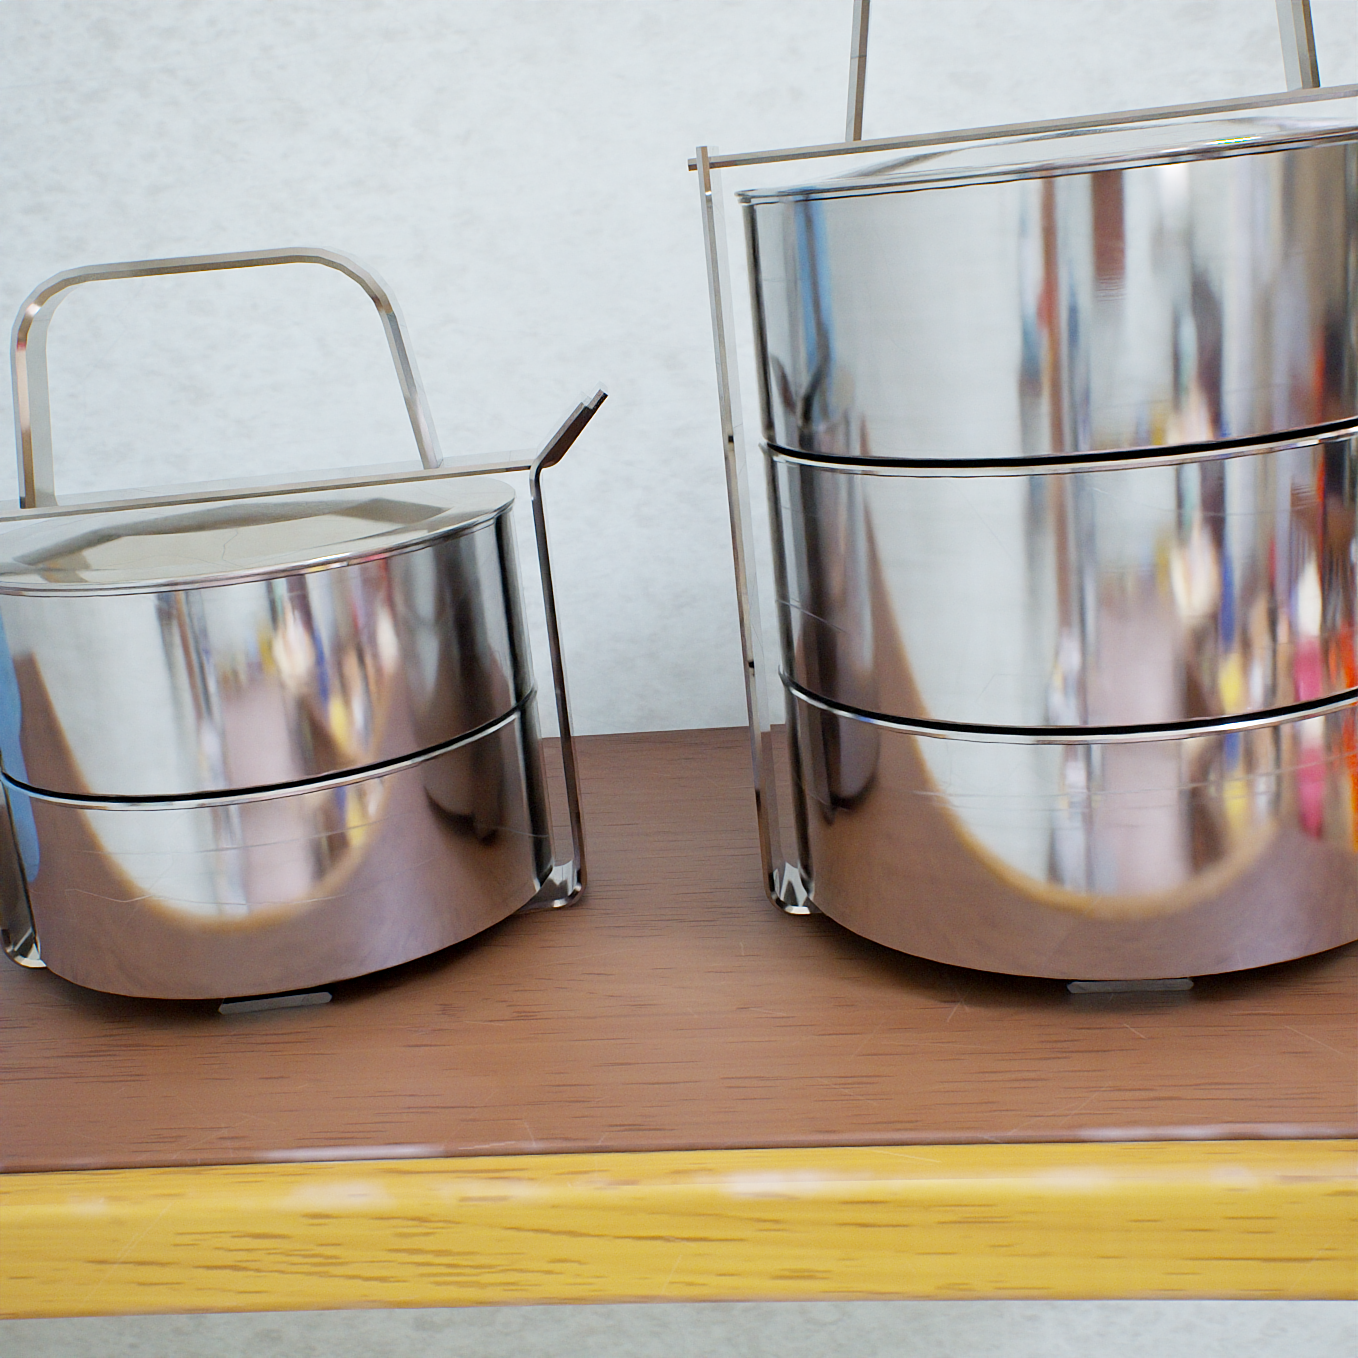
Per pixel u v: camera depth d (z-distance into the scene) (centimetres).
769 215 31.7
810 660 33.6
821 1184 27.7
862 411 30.6
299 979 34.3
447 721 34.9
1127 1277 27.4
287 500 37.2
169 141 48.5
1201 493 29.0
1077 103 45.5
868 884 33.5
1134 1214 27.1
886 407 30.3
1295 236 28.3
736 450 35.1
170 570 32.7
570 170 47.4
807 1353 56.2
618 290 48.1
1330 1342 53.9
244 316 49.6
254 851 33.6
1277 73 44.8
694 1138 29.2
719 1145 29.1
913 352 29.6
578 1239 28.4
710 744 49.4
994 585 30.0
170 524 35.8
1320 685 30.4
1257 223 28.1
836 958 35.2
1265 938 31.2
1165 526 29.1
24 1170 30.7
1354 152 28.5
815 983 34.2
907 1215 27.6
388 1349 58.1
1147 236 28.0
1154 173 27.7
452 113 47.4
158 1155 30.5
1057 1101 29.2
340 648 33.2
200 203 48.9
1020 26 45.2
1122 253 28.0
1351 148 28.4
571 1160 28.9
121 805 33.5
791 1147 28.9
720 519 49.5
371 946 34.6
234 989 34.3
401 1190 28.7
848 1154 28.2
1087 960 31.3
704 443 48.9
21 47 48.3
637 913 38.3
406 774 34.4
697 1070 31.3
